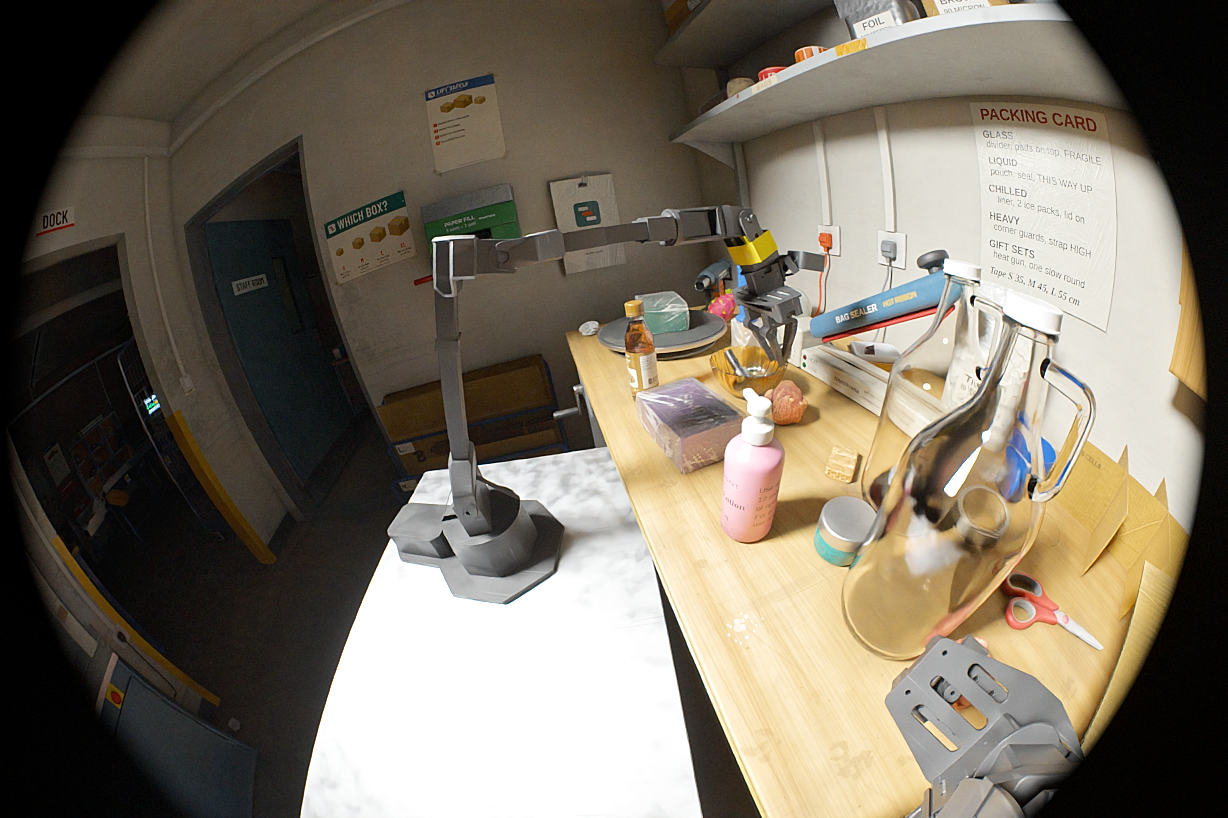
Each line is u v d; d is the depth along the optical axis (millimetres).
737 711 179
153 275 574
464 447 386
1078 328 160
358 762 161
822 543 281
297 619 973
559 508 556
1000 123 162
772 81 428
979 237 331
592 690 281
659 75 1066
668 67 1050
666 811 145
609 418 617
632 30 933
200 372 1000
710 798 431
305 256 2141
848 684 165
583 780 185
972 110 202
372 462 2214
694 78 999
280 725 462
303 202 2022
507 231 1088
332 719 204
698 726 650
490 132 1071
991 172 239
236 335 1205
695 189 1347
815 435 467
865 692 152
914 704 64
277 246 1571
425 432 1423
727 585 293
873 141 478
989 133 198
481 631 358
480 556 407
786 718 161
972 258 365
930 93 256
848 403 521
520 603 397
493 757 206
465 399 1403
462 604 397
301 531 1547
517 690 284
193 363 944
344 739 184
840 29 345
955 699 53
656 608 368
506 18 808
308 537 1501
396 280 1252
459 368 367
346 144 915
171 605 686
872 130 463
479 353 1481
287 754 360
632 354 598
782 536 328
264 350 1466
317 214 1014
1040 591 106
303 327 1944
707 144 942
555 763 204
